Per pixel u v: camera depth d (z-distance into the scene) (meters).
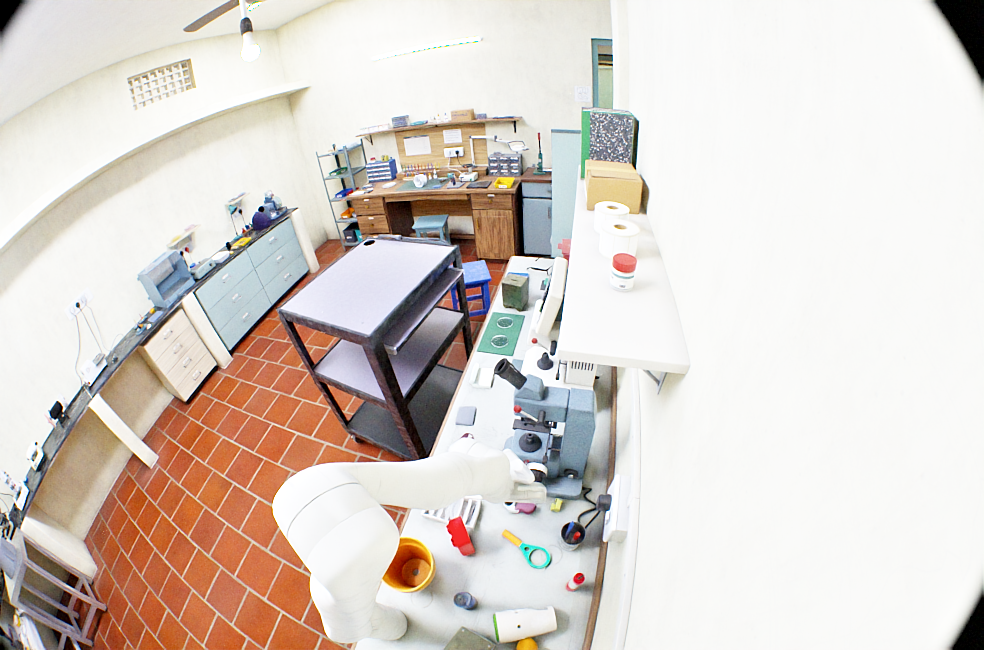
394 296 1.304
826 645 0.060
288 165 3.534
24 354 0.906
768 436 0.210
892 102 0.051
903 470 0.063
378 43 2.632
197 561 1.368
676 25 0.385
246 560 1.430
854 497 0.095
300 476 0.260
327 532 0.229
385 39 2.593
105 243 1.601
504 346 1.403
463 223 3.877
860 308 0.115
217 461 1.943
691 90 0.393
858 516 0.086
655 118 0.668
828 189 0.137
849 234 0.121
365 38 2.604
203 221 2.588
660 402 0.572
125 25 0.697
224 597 1.232
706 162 0.379
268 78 2.793
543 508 0.897
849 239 0.122
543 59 2.466
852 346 0.122
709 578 0.234
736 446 0.263
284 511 0.241
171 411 2.320
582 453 0.818
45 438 1.052
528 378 0.740
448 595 0.733
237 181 2.878
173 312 2.201
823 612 0.079
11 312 0.762
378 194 3.229
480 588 0.743
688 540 0.314
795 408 0.179
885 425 0.084
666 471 0.463
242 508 1.684
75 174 0.998
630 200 0.809
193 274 2.336
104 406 1.476
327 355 1.670
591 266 0.647
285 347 2.828
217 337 2.589
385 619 0.559
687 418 0.419
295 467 1.919
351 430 1.879
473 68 2.676
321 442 2.061
